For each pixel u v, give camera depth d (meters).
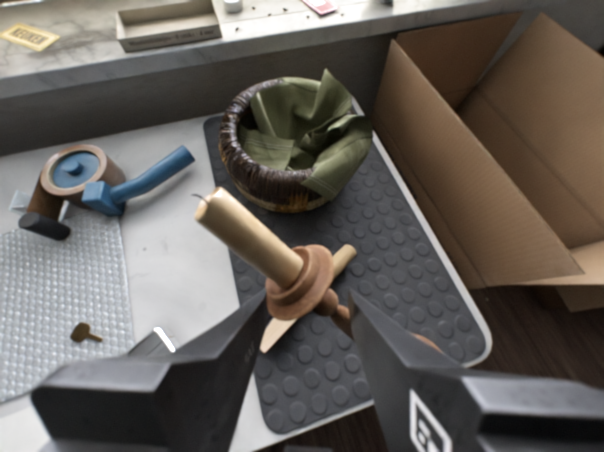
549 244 0.281
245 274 0.348
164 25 0.399
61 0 0.427
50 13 0.409
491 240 0.363
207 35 0.379
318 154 0.400
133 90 0.462
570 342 0.974
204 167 0.428
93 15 0.409
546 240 0.283
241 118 0.380
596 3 0.598
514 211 0.311
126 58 0.365
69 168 0.348
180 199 0.400
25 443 0.268
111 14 0.411
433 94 0.375
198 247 0.367
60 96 0.434
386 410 0.076
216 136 0.454
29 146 0.502
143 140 0.451
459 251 0.441
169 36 0.365
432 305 0.335
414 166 0.490
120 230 0.376
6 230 0.373
